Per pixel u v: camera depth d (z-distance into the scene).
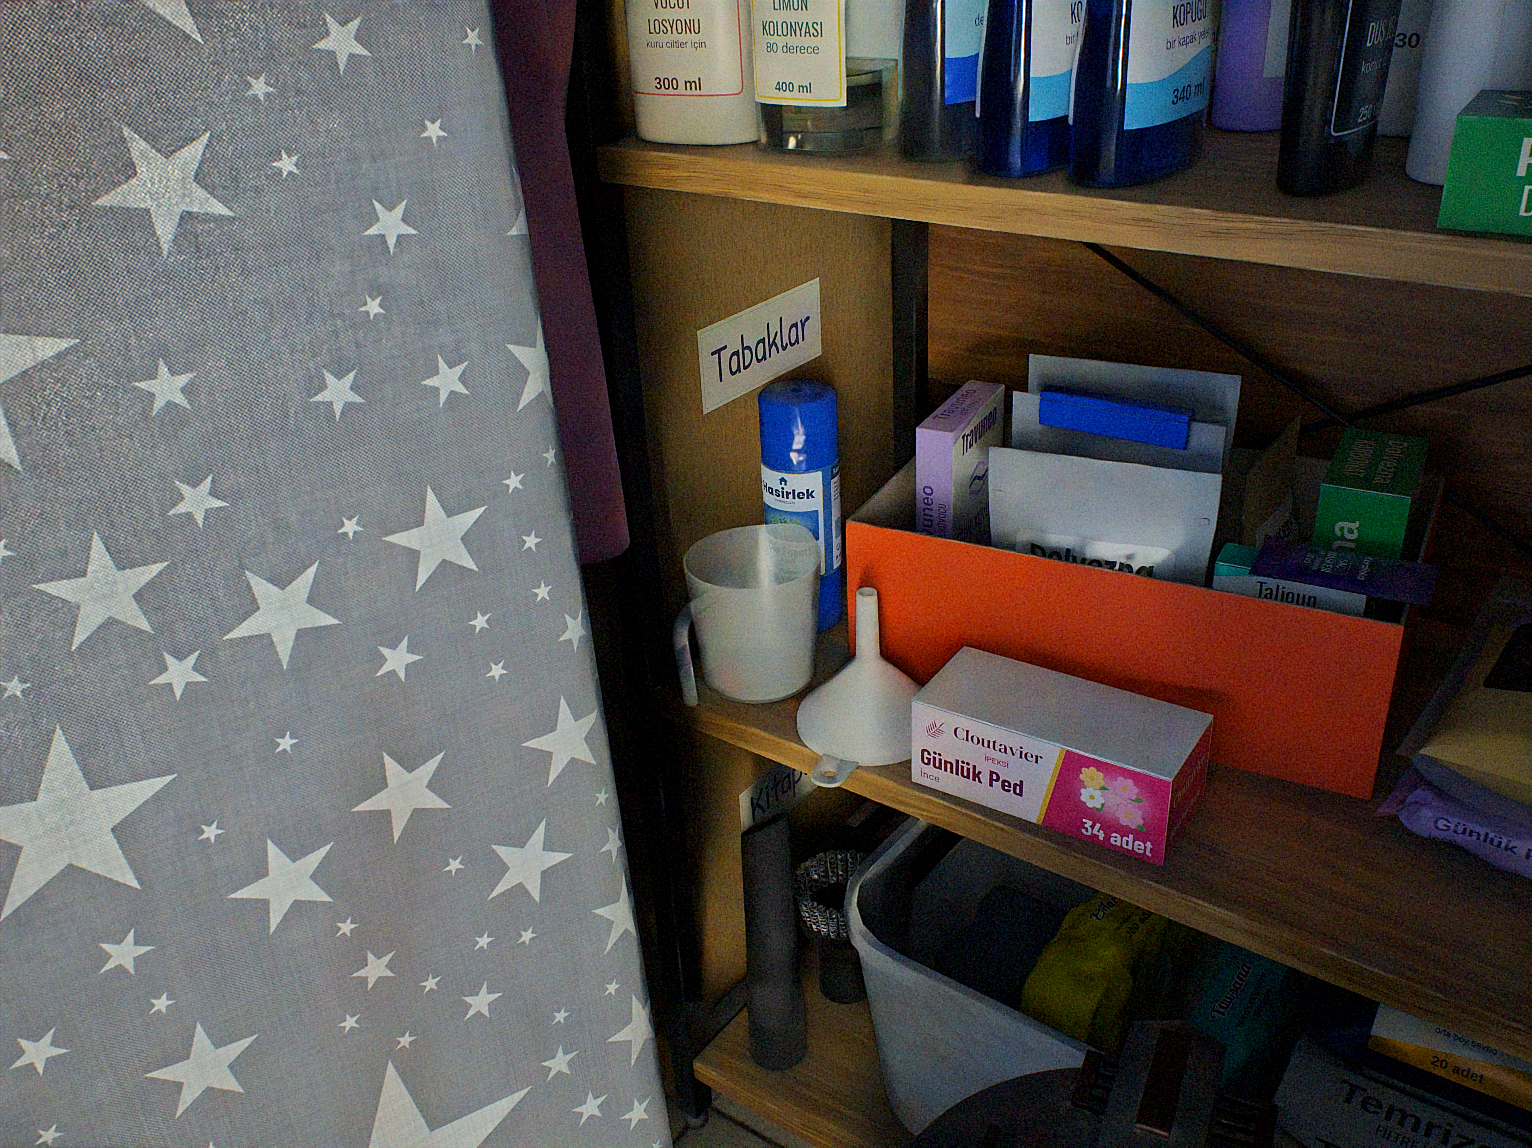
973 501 0.890
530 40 0.550
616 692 0.831
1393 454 0.774
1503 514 0.840
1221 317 0.896
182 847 0.400
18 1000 0.386
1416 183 0.540
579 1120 0.527
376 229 0.378
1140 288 0.922
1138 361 0.944
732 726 0.815
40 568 0.355
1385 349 0.842
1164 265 0.905
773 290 0.903
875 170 0.610
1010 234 0.963
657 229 0.800
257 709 0.400
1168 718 0.699
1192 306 0.905
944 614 0.797
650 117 0.683
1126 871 0.679
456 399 0.407
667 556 0.885
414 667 0.426
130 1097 0.415
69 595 0.361
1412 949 0.623
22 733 0.365
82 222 0.336
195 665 0.386
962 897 1.023
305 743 0.412
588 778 0.479
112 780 0.382
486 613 0.435
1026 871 1.090
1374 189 0.535
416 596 0.419
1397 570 0.705
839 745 0.769
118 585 0.367
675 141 0.682
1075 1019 0.843
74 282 0.339
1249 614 0.704
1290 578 0.701
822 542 0.863
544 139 0.564
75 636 0.365
